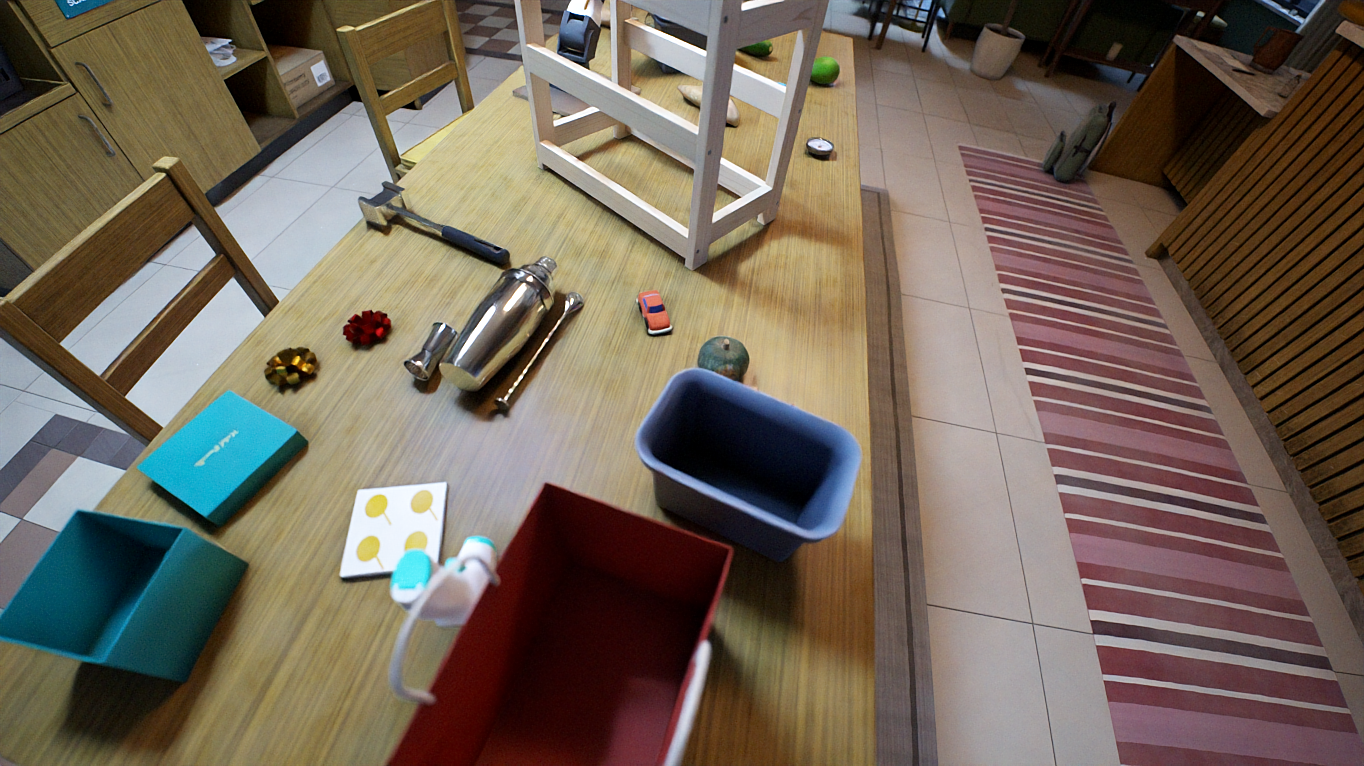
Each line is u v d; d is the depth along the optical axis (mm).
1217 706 1199
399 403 651
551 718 460
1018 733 1142
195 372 1510
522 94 1174
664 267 862
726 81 638
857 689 502
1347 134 1569
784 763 458
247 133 2001
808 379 743
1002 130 3168
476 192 942
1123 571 1410
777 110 829
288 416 622
